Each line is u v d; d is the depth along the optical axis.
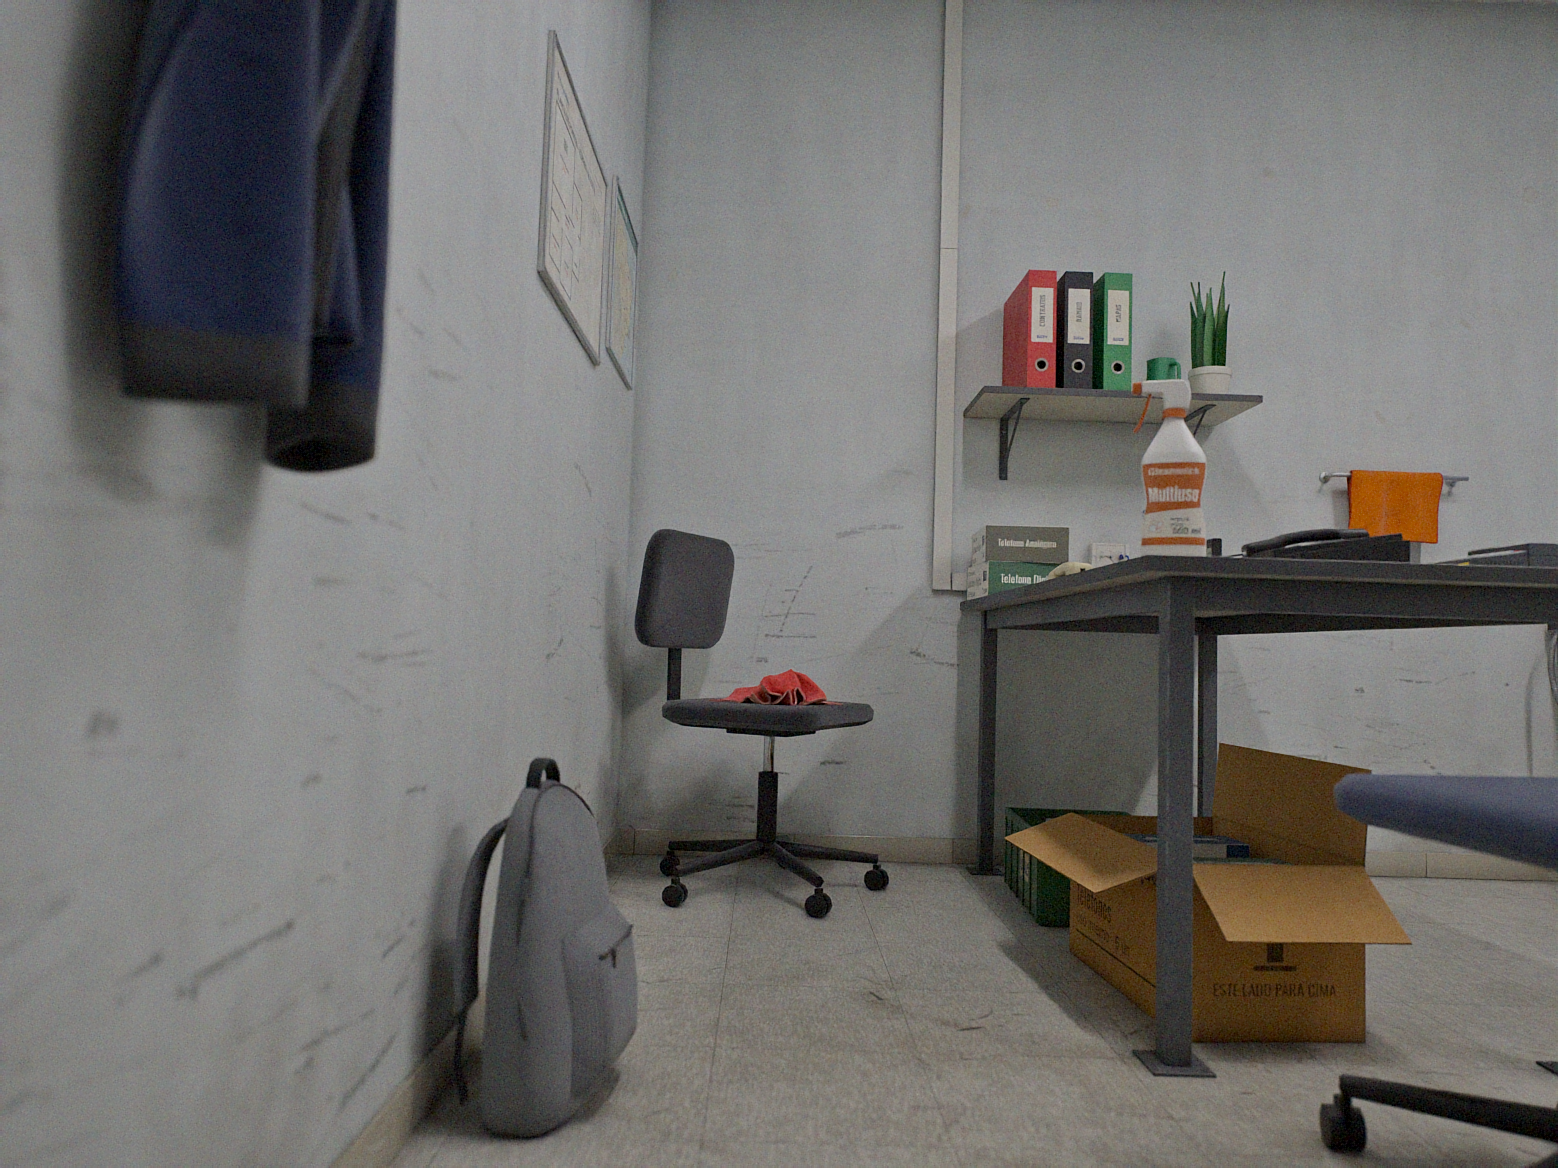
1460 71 3.197
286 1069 0.933
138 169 0.620
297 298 0.694
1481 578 1.538
